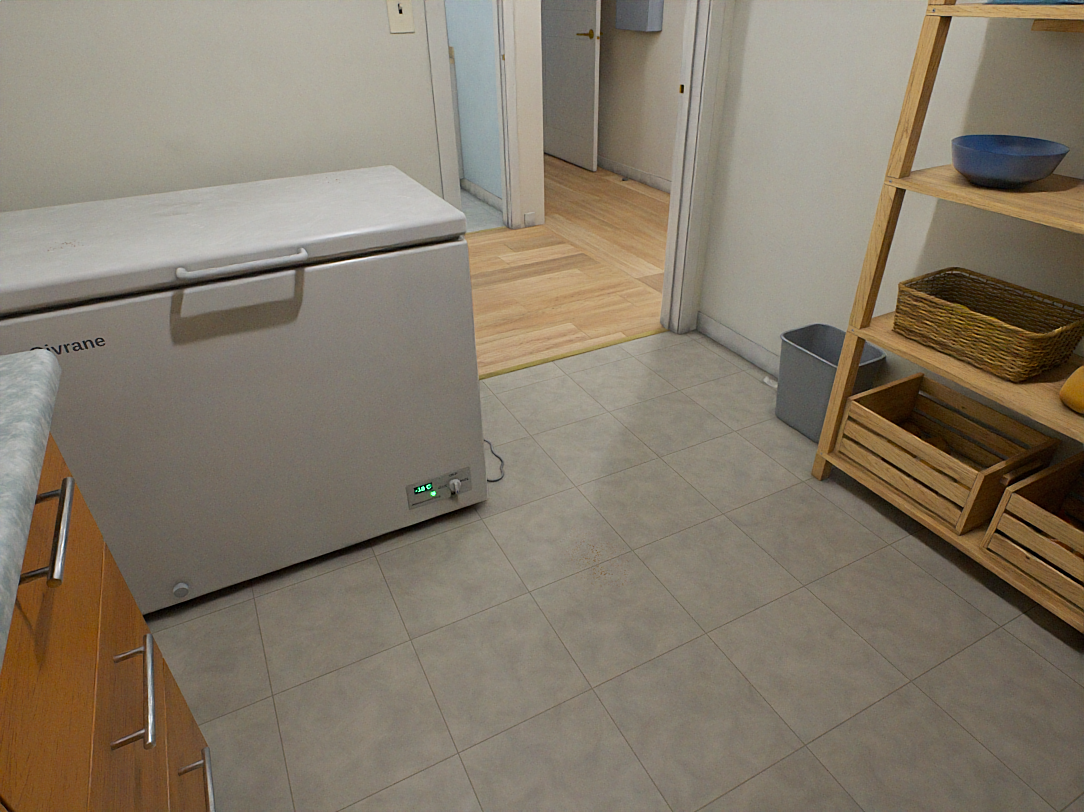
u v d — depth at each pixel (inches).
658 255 145.09
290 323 55.32
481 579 66.78
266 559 65.19
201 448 56.87
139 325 50.14
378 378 61.47
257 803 48.76
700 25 89.32
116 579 37.51
